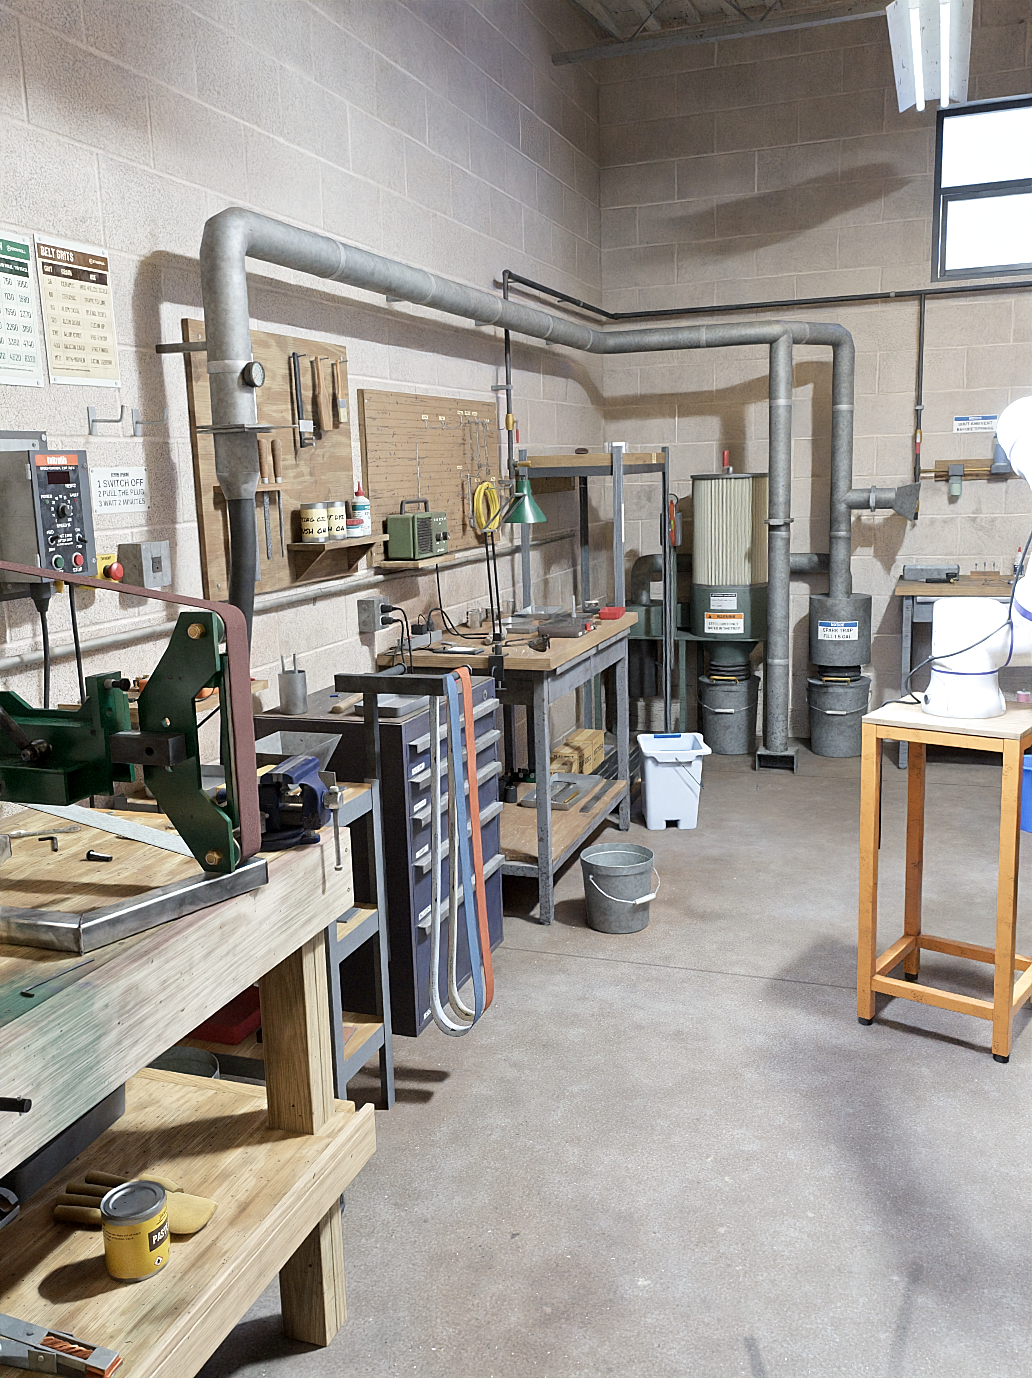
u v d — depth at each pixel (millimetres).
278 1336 2108
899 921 3866
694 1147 2637
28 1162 1939
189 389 2905
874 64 5734
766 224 6022
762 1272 2231
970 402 5851
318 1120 2019
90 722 1676
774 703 5673
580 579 6144
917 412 5867
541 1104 2832
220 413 2719
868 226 5866
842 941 3721
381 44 3839
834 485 5749
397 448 3981
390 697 3314
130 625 2732
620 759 4831
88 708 1697
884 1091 2844
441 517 4029
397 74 3956
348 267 3175
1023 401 2570
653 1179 2525
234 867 1671
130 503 2715
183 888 1626
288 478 3333
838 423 5687
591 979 3503
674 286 6226
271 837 1894
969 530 5954
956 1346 2037
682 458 6369
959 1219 2368
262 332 3185
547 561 5618
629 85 6127
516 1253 2304
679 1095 2853
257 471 2774
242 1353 2071
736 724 6051
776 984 3433
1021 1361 2001
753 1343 2056
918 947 3405
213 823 1660
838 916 3922
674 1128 2714
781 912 3971
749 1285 2197
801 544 6240
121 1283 1657
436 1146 2672
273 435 3252
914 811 3345
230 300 2676
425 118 4174
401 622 3800
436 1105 2842
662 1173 2545
